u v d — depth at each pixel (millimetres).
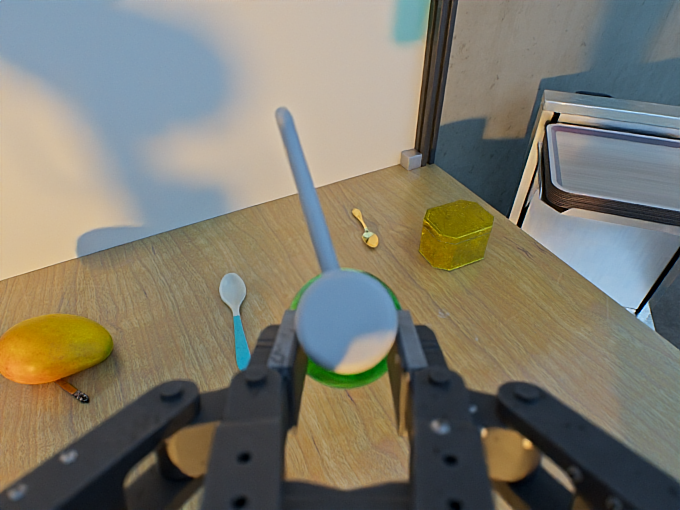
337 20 774
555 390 592
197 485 97
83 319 629
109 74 658
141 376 620
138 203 811
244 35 716
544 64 1230
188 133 774
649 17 1338
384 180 1009
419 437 74
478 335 667
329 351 113
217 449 72
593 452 76
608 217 861
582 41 1250
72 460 75
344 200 949
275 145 872
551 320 686
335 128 914
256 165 880
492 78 1162
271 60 763
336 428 558
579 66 1313
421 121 994
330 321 115
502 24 1066
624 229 1266
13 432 555
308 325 115
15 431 556
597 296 723
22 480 71
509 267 781
